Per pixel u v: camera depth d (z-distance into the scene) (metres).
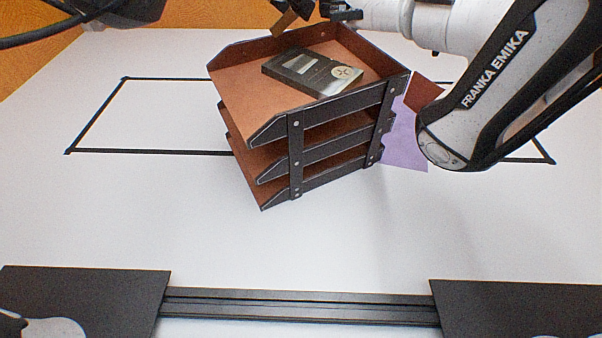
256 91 0.535
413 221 0.574
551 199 0.606
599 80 0.207
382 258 0.524
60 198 0.618
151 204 0.606
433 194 0.617
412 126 0.763
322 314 0.427
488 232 0.557
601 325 0.410
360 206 0.599
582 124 0.764
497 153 0.266
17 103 0.846
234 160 0.688
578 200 0.604
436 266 0.513
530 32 0.194
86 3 0.222
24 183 0.646
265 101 0.514
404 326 0.446
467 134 0.280
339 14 0.392
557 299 0.433
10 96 0.869
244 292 0.449
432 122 0.308
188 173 0.662
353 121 0.626
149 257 0.529
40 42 0.972
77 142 0.733
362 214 0.586
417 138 0.342
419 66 0.965
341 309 0.432
